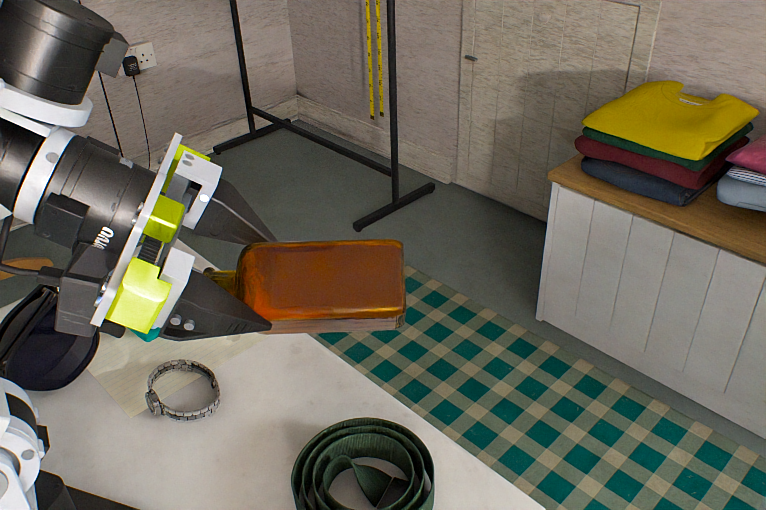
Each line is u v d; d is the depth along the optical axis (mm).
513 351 1775
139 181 389
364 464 600
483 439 1546
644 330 1625
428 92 2421
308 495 576
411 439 591
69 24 340
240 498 576
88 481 596
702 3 1631
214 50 2648
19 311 660
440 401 1643
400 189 2495
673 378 1636
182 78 2600
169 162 437
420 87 2440
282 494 578
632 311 1628
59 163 368
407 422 638
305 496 538
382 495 574
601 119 1497
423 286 2014
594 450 1511
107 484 592
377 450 597
